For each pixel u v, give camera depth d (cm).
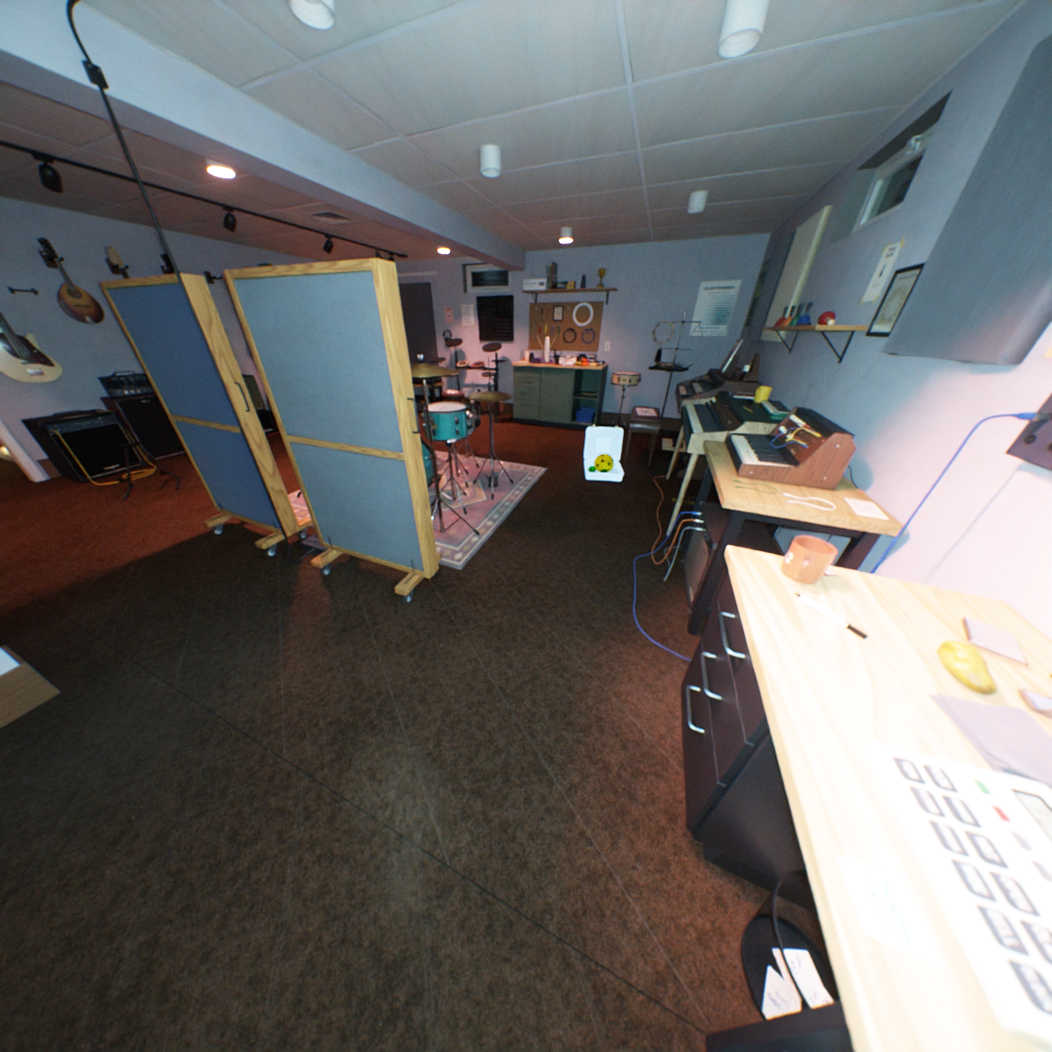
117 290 165.4
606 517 255.0
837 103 149.8
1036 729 49.6
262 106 154.0
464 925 80.4
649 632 158.5
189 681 135.2
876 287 149.2
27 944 77.6
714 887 86.2
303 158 174.1
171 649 148.5
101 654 146.1
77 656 145.1
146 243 342.2
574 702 128.6
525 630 159.1
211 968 74.8
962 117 119.0
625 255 405.0
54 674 137.6
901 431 118.0
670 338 409.4
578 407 502.6
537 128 170.1
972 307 94.2
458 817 98.2
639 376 424.7
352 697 129.8
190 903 83.2
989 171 97.5
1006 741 48.7
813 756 47.7
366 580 189.8
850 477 140.8
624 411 487.8
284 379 146.6
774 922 64.1
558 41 118.5
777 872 80.4
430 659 144.9
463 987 72.9
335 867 88.9
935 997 30.5
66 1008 70.3
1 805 100.0
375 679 136.5
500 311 488.8
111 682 134.6
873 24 111.1
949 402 101.3
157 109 124.9
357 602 174.6
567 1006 70.9
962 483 92.3
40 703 126.5
